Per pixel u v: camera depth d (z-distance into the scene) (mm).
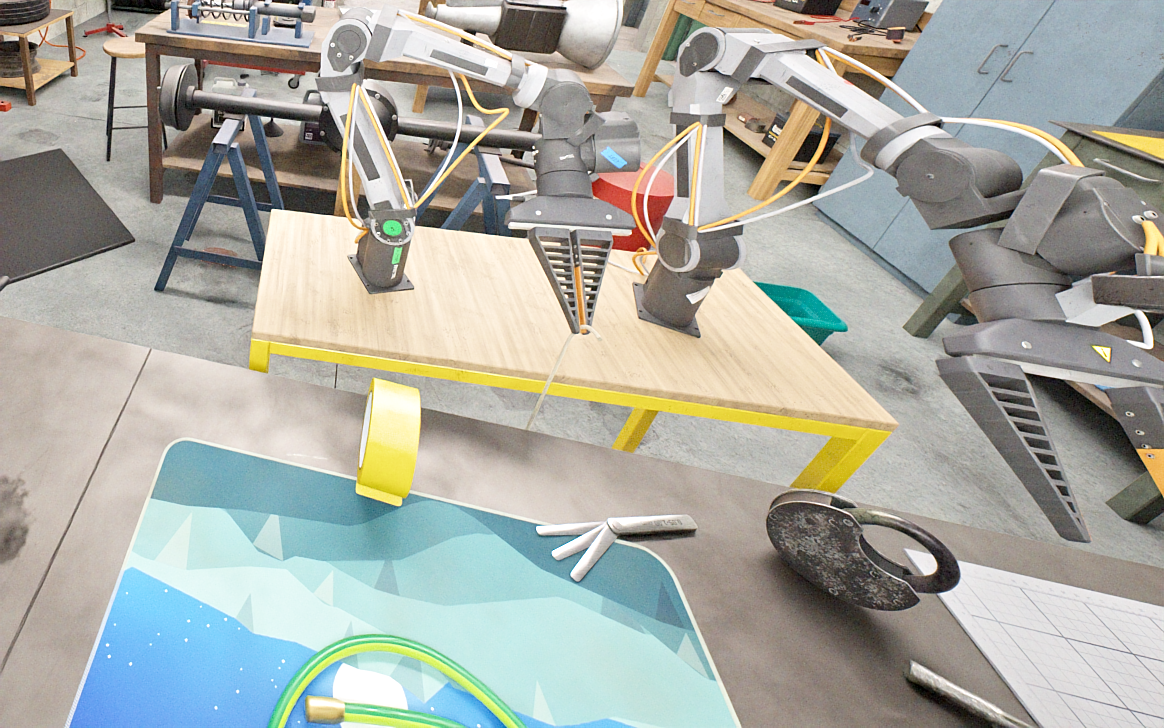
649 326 822
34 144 3197
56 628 479
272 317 805
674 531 569
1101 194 439
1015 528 1481
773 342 804
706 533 573
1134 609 525
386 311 826
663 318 825
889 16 2827
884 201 2486
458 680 451
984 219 509
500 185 1638
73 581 511
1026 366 453
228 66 4580
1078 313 441
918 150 544
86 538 543
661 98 4350
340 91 757
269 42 2211
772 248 2592
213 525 555
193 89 1922
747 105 3721
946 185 519
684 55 770
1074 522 401
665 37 4131
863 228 2565
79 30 5336
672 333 811
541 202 680
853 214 2623
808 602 521
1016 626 509
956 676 477
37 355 739
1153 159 1538
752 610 514
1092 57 1861
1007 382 451
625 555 547
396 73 2148
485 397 1780
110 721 426
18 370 716
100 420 658
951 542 576
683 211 779
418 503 584
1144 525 1504
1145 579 552
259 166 2670
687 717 443
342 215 1815
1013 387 447
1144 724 451
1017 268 476
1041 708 457
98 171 2954
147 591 503
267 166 2185
